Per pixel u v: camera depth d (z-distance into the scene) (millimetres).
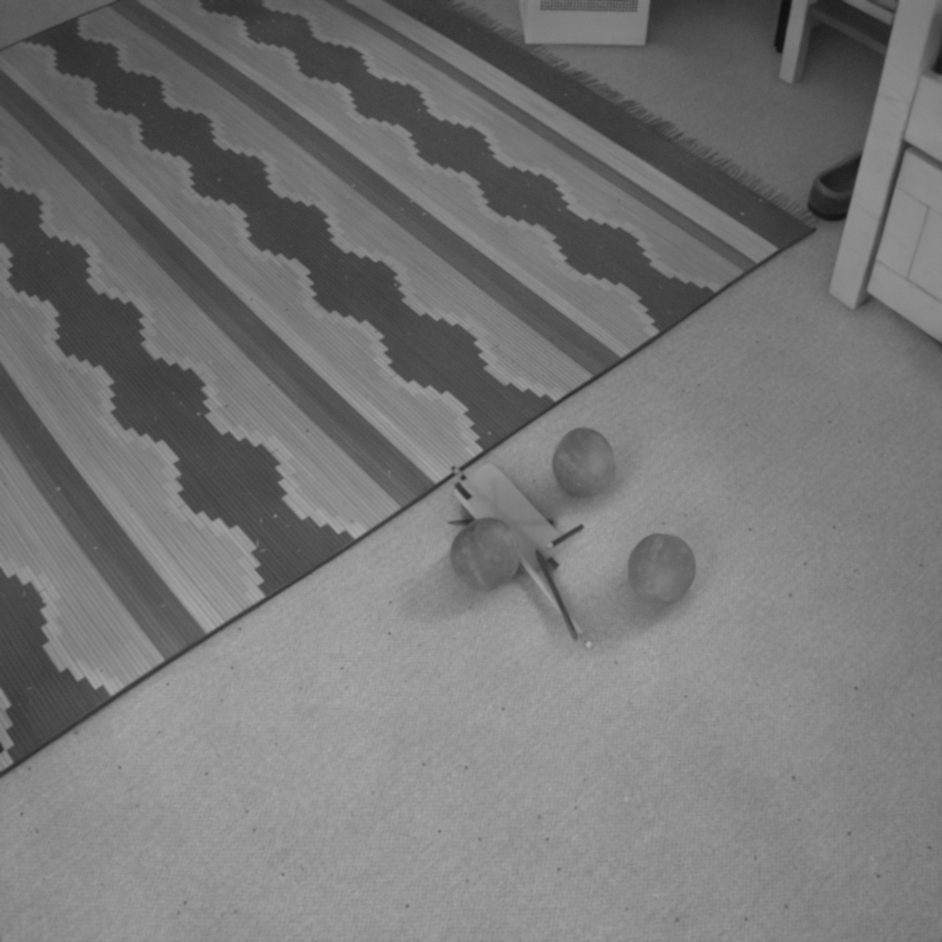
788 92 2250
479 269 1845
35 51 2309
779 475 1586
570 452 1499
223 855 1218
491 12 2423
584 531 1516
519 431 1627
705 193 1998
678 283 1835
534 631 1415
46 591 1426
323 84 2205
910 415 1669
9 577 1438
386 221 1921
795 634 1418
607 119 2143
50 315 1761
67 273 1828
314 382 1673
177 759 1290
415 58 2275
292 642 1396
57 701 1326
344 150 2056
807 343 1762
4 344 1718
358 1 2437
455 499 1546
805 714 1345
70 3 2462
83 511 1511
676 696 1360
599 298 1806
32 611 1406
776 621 1430
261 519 1510
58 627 1392
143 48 2305
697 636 1415
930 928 1172
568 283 1827
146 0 2450
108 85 2209
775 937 1169
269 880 1202
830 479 1584
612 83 2241
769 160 2085
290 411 1635
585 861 1225
